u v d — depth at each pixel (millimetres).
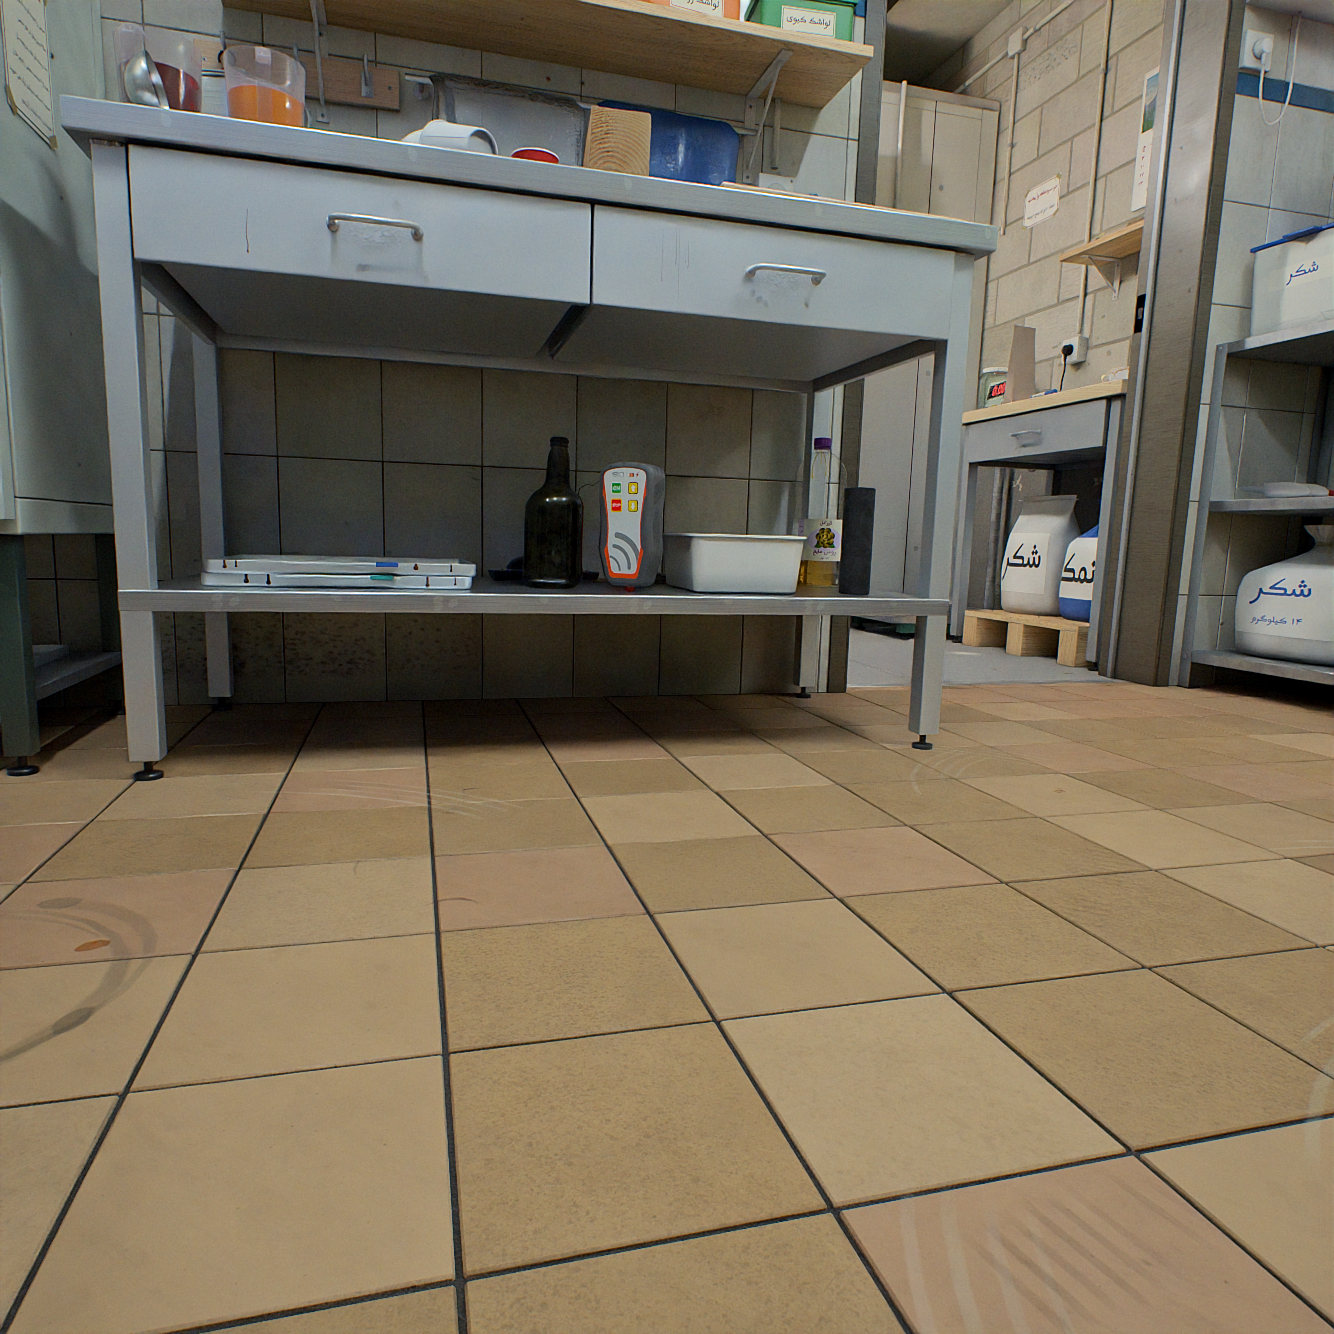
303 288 1328
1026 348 3154
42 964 738
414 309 1434
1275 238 2339
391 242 1238
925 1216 488
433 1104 571
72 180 1426
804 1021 684
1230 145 2261
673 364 1824
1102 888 972
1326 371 2442
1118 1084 614
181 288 1420
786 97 1921
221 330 1670
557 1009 690
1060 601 3040
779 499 2082
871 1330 416
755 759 1501
